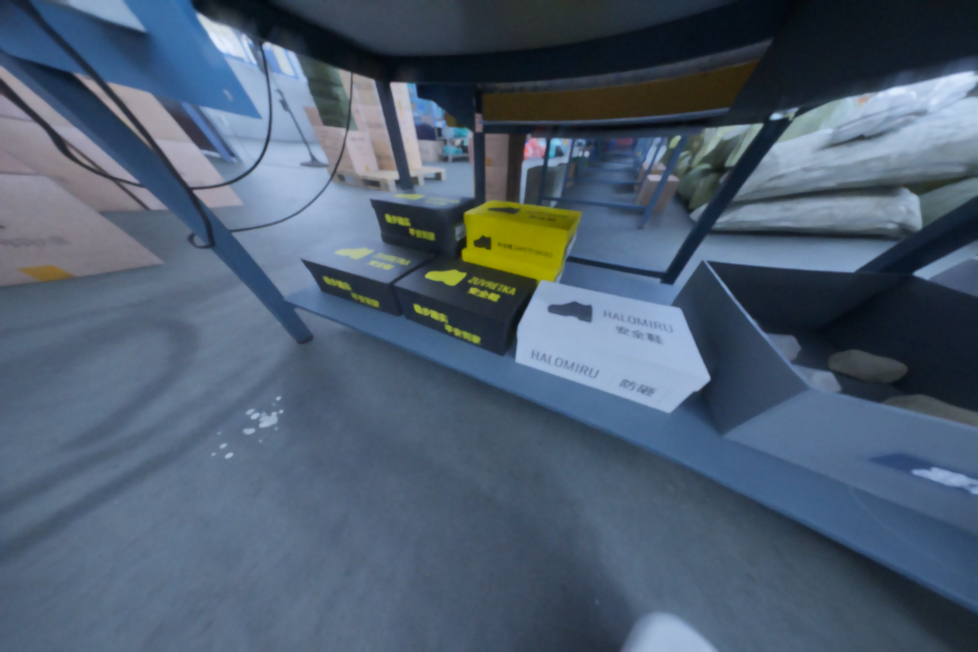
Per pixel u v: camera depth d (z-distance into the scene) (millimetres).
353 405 640
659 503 494
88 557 467
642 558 437
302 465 533
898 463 351
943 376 495
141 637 404
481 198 1073
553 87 752
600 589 408
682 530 468
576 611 392
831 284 597
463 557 425
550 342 463
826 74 336
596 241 1680
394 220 817
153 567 448
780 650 398
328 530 454
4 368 756
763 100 447
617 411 454
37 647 416
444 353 562
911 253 623
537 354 502
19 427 635
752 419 385
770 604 424
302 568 425
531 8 459
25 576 464
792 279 610
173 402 659
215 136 3513
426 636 375
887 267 643
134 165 503
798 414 354
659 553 443
